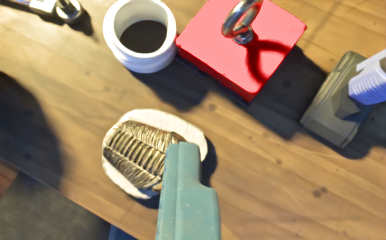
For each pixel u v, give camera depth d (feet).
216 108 1.143
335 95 1.025
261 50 0.998
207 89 1.160
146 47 1.198
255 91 0.966
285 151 1.108
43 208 3.784
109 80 1.166
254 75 0.978
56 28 1.214
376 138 1.121
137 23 1.221
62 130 1.121
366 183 1.084
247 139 1.118
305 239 1.040
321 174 1.090
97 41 1.202
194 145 0.364
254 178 1.086
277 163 1.098
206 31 1.012
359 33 1.217
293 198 1.071
